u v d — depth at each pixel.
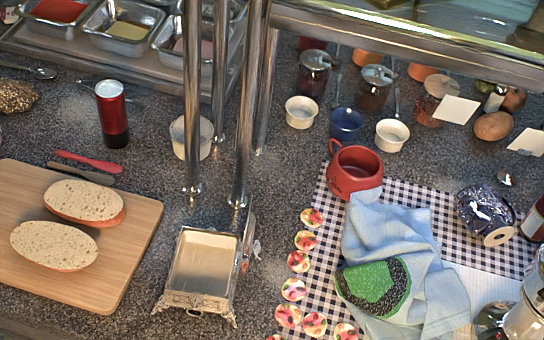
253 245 0.914
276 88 1.388
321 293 1.013
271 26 0.787
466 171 1.264
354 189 1.120
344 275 0.991
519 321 0.888
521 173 1.279
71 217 1.013
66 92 1.295
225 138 1.251
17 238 0.959
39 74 1.324
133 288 0.980
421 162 1.268
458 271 1.078
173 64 1.328
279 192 1.163
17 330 1.107
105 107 1.092
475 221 1.090
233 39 1.454
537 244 1.144
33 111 1.242
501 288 1.062
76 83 1.303
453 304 0.996
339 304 1.002
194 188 1.122
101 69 1.330
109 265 0.983
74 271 0.968
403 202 1.181
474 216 1.094
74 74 1.339
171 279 0.945
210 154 1.214
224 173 1.182
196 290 0.968
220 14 0.993
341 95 1.397
